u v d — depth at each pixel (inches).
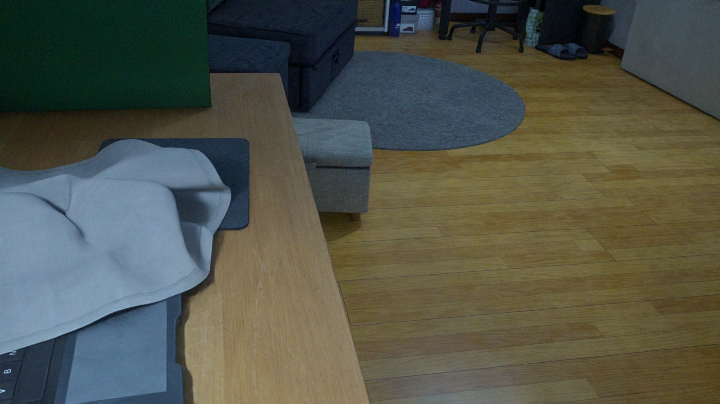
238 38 100.53
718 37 121.26
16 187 23.07
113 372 17.97
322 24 111.82
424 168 97.33
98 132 32.76
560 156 104.20
